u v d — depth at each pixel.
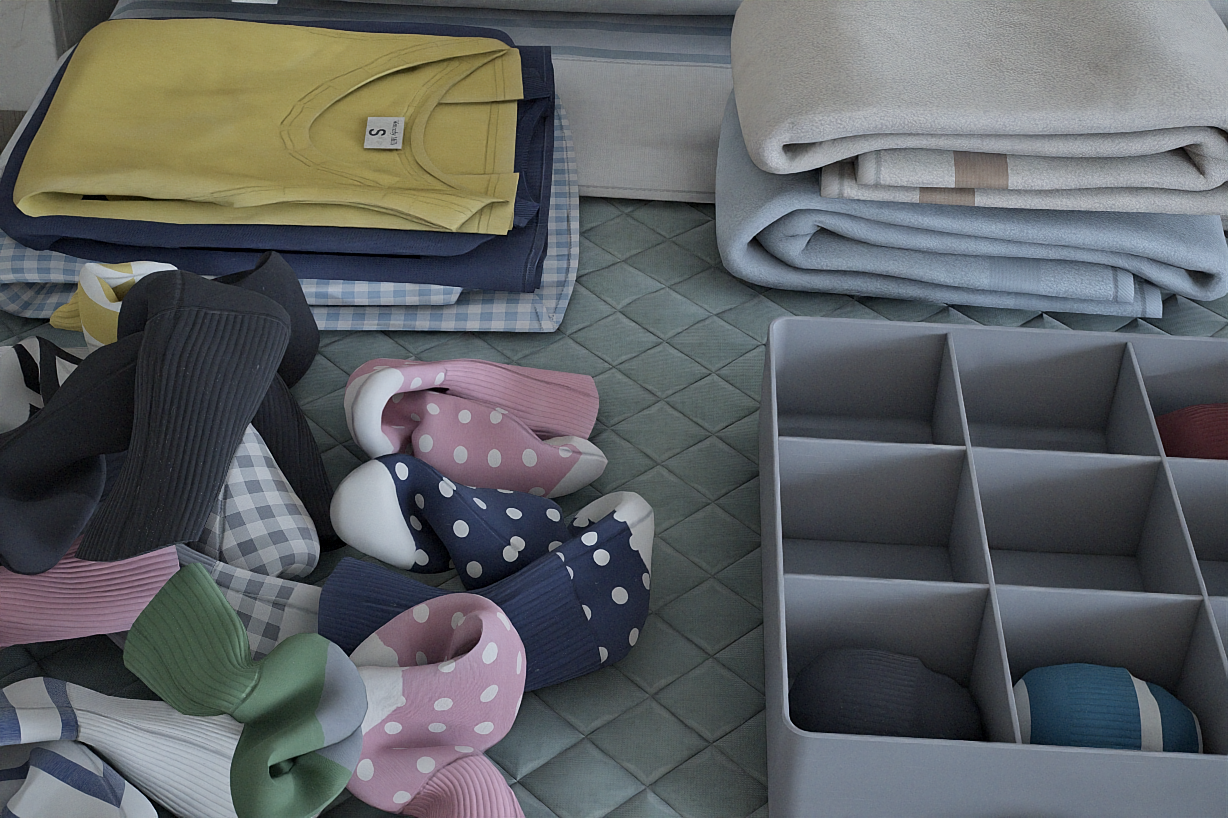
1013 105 1.127
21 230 1.139
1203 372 1.059
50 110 1.248
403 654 0.846
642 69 1.445
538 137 1.305
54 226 1.143
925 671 0.868
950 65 1.172
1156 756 0.798
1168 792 0.811
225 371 0.869
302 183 1.171
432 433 1.011
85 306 0.980
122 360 0.892
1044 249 1.178
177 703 0.790
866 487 0.985
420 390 1.039
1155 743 0.839
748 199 1.188
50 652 0.936
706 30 1.534
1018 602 0.889
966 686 0.923
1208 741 0.863
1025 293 1.193
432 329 1.155
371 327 1.154
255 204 1.148
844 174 1.151
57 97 1.259
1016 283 1.182
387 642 0.846
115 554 0.821
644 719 0.914
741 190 1.202
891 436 1.082
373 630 0.881
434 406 1.023
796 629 0.905
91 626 0.868
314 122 1.270
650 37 1.522
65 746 0.824
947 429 1.029
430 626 0.856
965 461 0.966
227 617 0.804
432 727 0.841
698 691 0.931
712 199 1.293
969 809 0.822
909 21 1.218
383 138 1.251
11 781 0.822
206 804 0.836
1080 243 1.166
